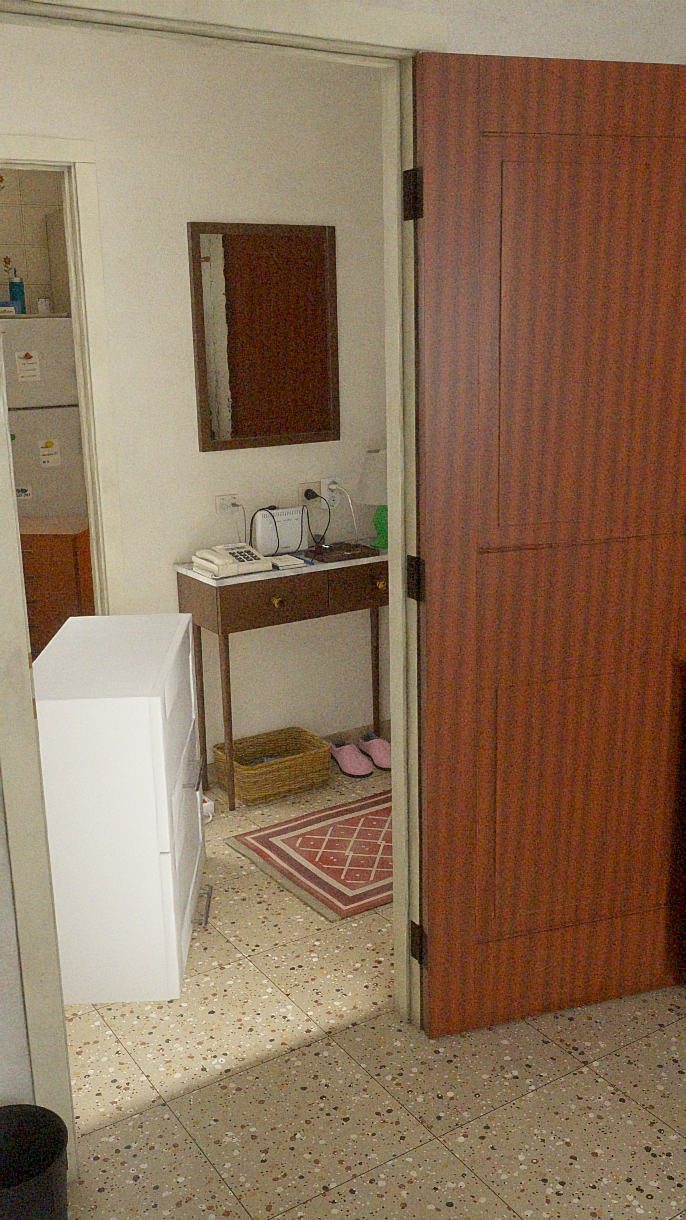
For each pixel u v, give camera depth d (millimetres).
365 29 2009
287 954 2905
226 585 3538
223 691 3672
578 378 2283
